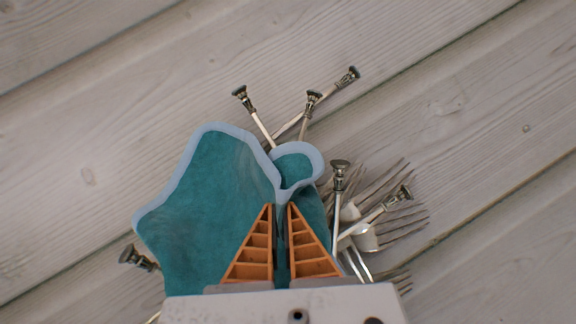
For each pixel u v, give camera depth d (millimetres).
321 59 284
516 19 303
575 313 291
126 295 260
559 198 296
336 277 146
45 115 262
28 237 256
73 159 262
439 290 282
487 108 295
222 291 142
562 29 306
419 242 283
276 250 167
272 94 279
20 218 256
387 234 253
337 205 218
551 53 304
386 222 254
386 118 287
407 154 286
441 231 285
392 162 285
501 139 295
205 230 242
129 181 265
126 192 264
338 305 117
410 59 292
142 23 273
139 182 265
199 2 278
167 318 115
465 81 295
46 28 266
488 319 284
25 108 261
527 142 297
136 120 268
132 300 260
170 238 221
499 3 302
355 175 254
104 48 269
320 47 285
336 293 121
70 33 267
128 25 272
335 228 222
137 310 260
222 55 277
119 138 266
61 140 262
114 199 263
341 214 232
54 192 259
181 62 274
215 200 257
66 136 262
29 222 256
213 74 276
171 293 203
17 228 255
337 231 223
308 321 113
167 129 270
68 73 265
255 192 236
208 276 217
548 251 293
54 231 258
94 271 259
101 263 259
